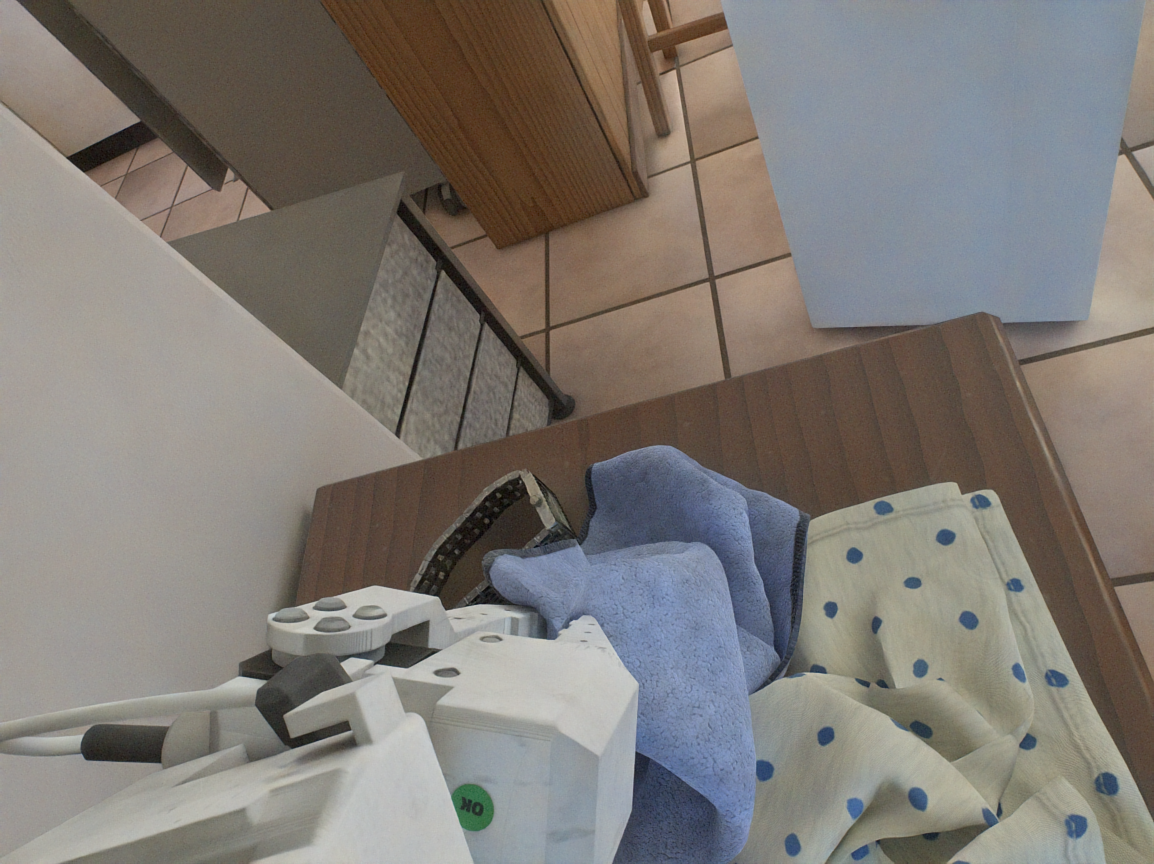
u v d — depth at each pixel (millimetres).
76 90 2640
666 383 1365
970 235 990
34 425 293
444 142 1502
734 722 210
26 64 2558
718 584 237
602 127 1486
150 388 346
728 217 1506
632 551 293
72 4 1434
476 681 125
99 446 316
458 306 1129
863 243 1051
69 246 325
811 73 849
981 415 285
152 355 351
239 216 2318
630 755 141
